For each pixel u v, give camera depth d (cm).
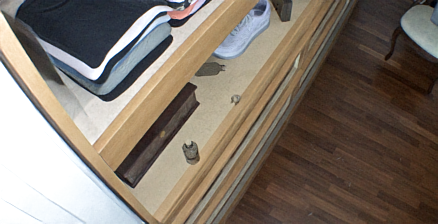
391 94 230.7
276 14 119.6
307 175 201.1
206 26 62.4
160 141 89.3
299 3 122.9
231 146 112.9
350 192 193.8
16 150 29.6
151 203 84.5
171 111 88.1
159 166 90.0
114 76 52.0
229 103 100.0
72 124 40.5
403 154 205.2
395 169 199.9
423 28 204.7
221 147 107.3
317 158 206.7
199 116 97.9
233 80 104.3
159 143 89.3
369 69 243.0
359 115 222.1
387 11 279.1
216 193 132.2
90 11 50.4
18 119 28.4
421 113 221.4
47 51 50.9
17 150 29.7
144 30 51.1
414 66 244.7
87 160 47.7
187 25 62.8
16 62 28.3
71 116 52.8
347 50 253.0
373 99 228.7
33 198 33.0
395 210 185.4
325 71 242.3
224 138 97.6
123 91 54.1
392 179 196.4
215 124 96.4
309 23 138.1
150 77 56.6
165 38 59.2
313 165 204.4
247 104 101.8
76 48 47.0
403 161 202.5
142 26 49.2
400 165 201.2
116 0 50.5
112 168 54.7
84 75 48.1
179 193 85.9
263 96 123.0
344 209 188.4
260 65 107.2
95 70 46.7
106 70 47.2
